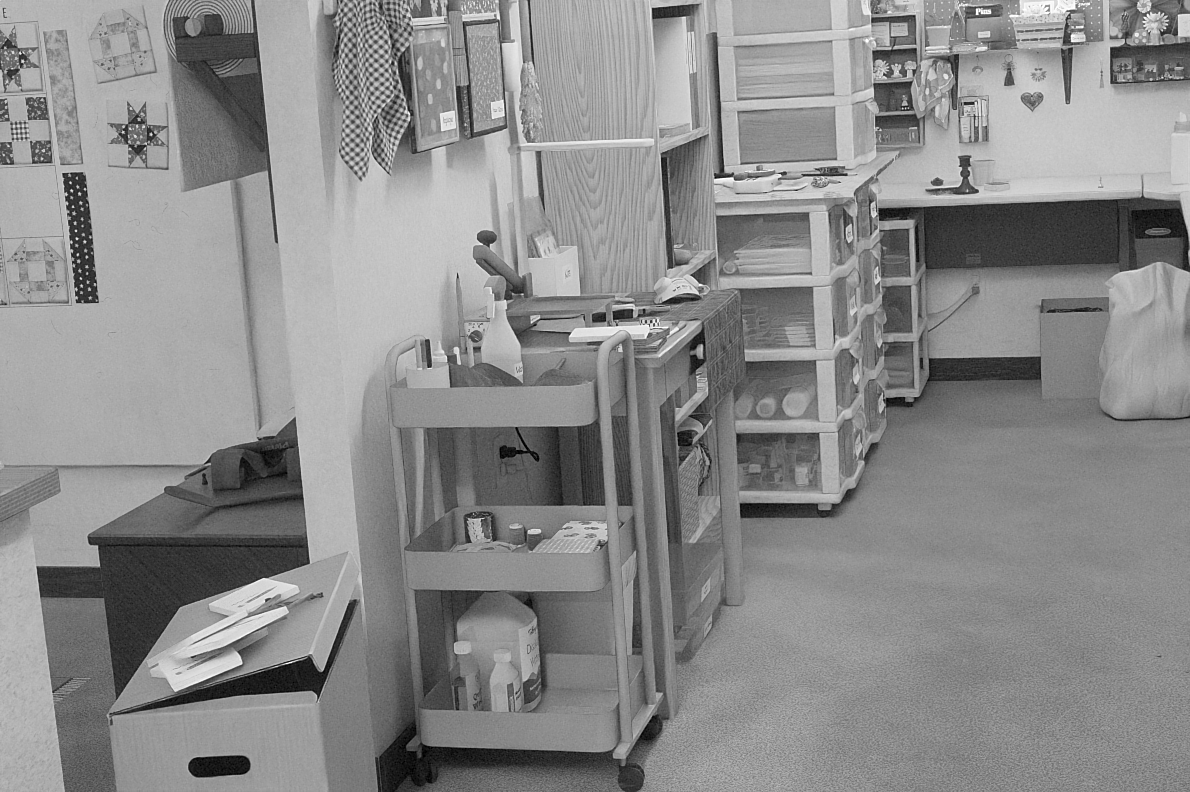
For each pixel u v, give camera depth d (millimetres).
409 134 3791
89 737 4151
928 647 4352
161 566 3805
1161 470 5729
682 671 4306
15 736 2501
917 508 5499
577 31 4644
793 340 5398
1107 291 7000
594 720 3628
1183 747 3702
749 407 5473
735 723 3979
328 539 3635
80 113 4876
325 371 3566
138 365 4979
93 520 5137
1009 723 3880
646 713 3824
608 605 4095
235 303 4875
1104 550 4984
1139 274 6321
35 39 4863
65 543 5173
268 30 3459
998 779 3614
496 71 4272
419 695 3773
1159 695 3973
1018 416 6551
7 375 5082
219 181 3877
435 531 3848
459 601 4160
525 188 4658
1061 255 6941
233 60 3623
